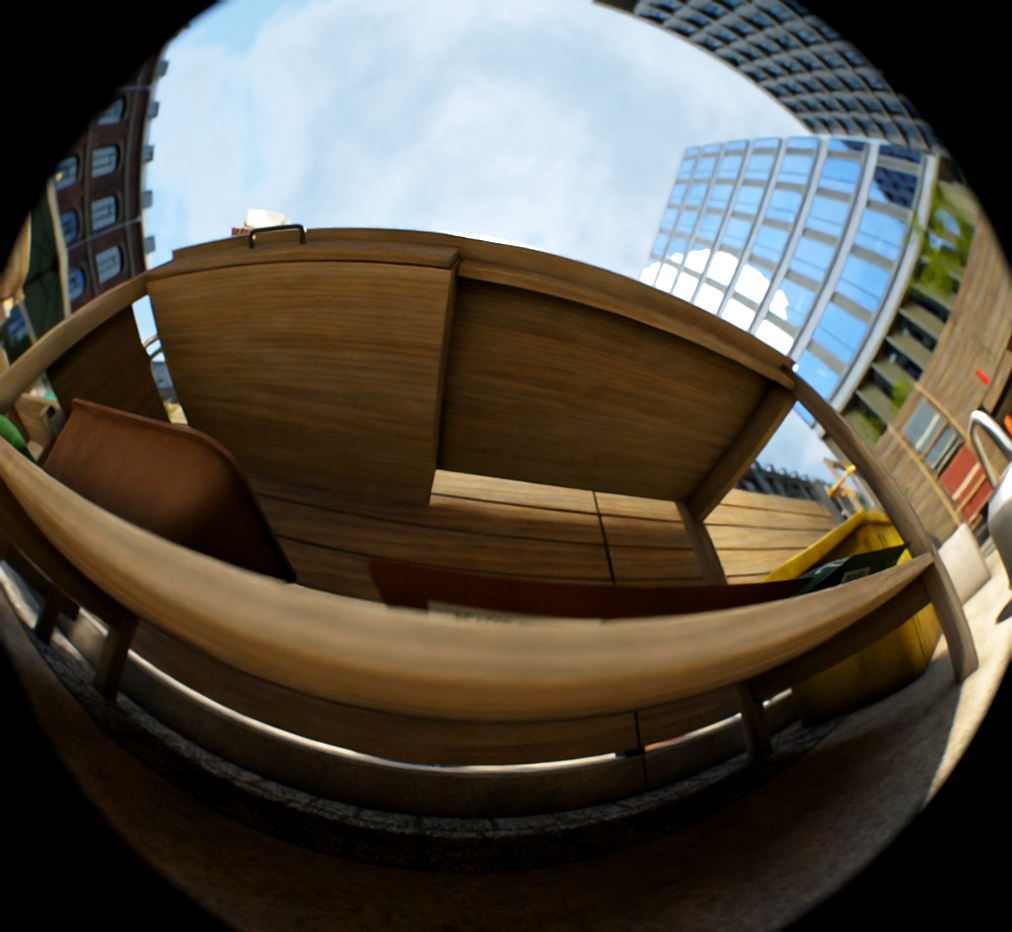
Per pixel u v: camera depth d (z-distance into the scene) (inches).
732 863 3.49
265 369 19.04
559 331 23.67
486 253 19.49
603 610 5.90
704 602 6.43
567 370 26.04
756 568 41.76
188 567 2.49
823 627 3.96
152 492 4.59
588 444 31.62
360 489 28.02
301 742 18.15
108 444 4.45
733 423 29.55
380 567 4.87
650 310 20.64
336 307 16.68
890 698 8.45
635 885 4.42
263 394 20.49
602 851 8.22
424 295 16.71
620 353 24.82
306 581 27.91
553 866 7.39
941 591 5.84
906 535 9.97
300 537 31.10
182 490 5.11
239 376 19.13
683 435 30.79
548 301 22.00
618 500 46.54
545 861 7.91
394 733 20.11
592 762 22.10
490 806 16.50
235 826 4.43
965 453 28.77
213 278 13.57
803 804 4.81
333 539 32.20
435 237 18.50
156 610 3.05
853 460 15.78
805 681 19.65
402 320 17.69
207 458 5.82
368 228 17.56
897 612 9.17
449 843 10.11
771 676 18.88
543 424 29.91
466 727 21.96
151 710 10.91
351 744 18.26
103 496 3.78
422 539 35.20
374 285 16.02
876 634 10.36
